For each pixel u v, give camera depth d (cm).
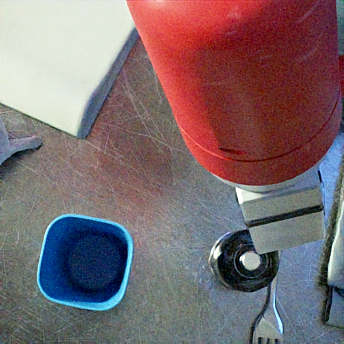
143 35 30.8
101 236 71.3
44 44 72.6
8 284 71.1
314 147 37.7
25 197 71.8
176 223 71.8
